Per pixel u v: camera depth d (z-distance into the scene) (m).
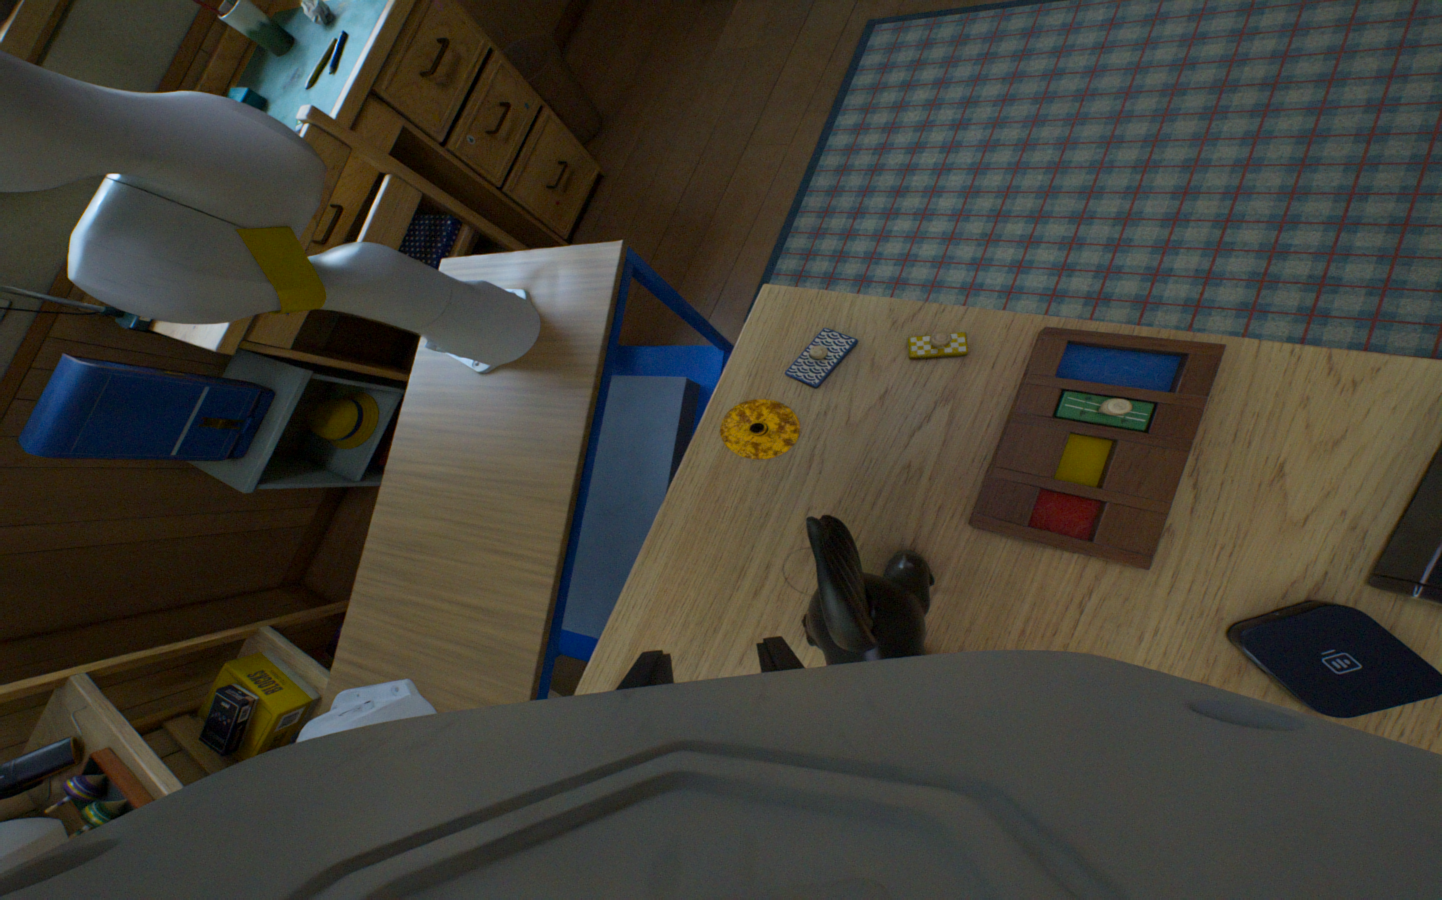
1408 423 0.317
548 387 0.641
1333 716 0.291
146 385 0.987
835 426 0.450
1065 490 0.364
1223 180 0.996
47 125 0.254
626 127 1.646
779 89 1.451
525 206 1.373
